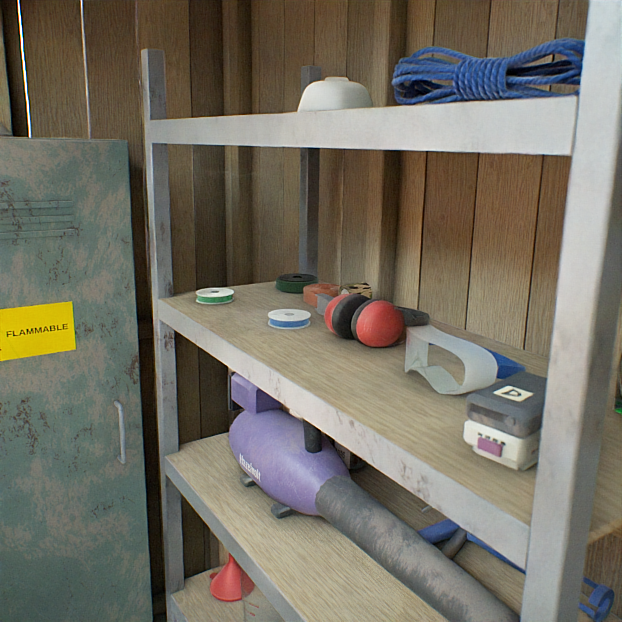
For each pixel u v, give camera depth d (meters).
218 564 1.975
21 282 1.226
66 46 1.586
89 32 1.608
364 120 0.667
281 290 1.381
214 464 1.355
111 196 1.288
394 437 0.707
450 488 0.621
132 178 1.746
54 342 1.284
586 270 0.468
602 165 0.448
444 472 0.633
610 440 0.711
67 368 1.311
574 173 0.467
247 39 1.751
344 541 1.102
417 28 1.214
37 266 1.236
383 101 1.250
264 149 1.771
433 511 1.199
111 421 1.389
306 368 0.918
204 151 1.848
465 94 0.731
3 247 1.195
